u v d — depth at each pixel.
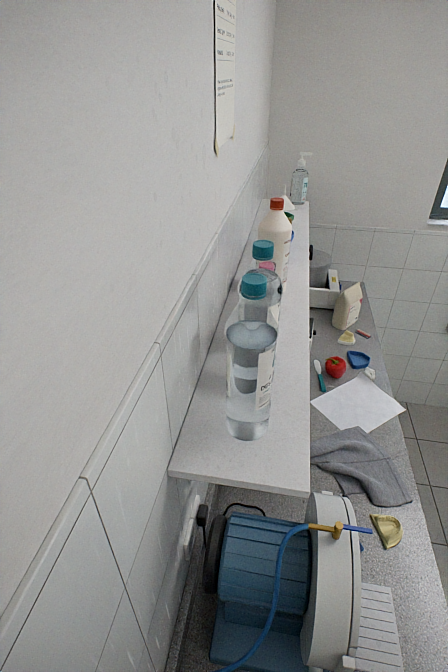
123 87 0.336
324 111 1.752
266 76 1.499
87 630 0.361
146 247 0.431
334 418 1.335
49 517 0.291
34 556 0.276
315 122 1.783
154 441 0.512
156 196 0.445
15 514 0.250
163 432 0.550
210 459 0.604
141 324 0.441
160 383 0.511
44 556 0.276
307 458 0.607
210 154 0.694
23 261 0.232
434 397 2.582
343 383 1.484
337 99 1.718
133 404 0.420
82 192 0.289
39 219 0.243
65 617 0.316
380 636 0.688
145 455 0.480
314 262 1.845
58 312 0.275
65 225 0.272
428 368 2.456
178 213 0.538
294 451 0.618
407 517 1.044
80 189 0.286
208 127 0.658
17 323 0.233
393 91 1.667
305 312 0.968
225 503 1.072
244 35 0.912
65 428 0.300
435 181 1.841
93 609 0.370
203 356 0.788
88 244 0.306
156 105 0.416
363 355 1.609
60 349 0.282
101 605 0.389
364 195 1.931
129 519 0.446
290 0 1.552
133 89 0.356
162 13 0.405
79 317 0.304
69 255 0.281
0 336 0.220
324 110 1.750
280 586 0.688
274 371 0.779
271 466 0.594
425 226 1.967
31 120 0.226
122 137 0.345
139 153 0.385
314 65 1.661
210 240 0.774
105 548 0.384
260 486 0.572
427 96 1.658
